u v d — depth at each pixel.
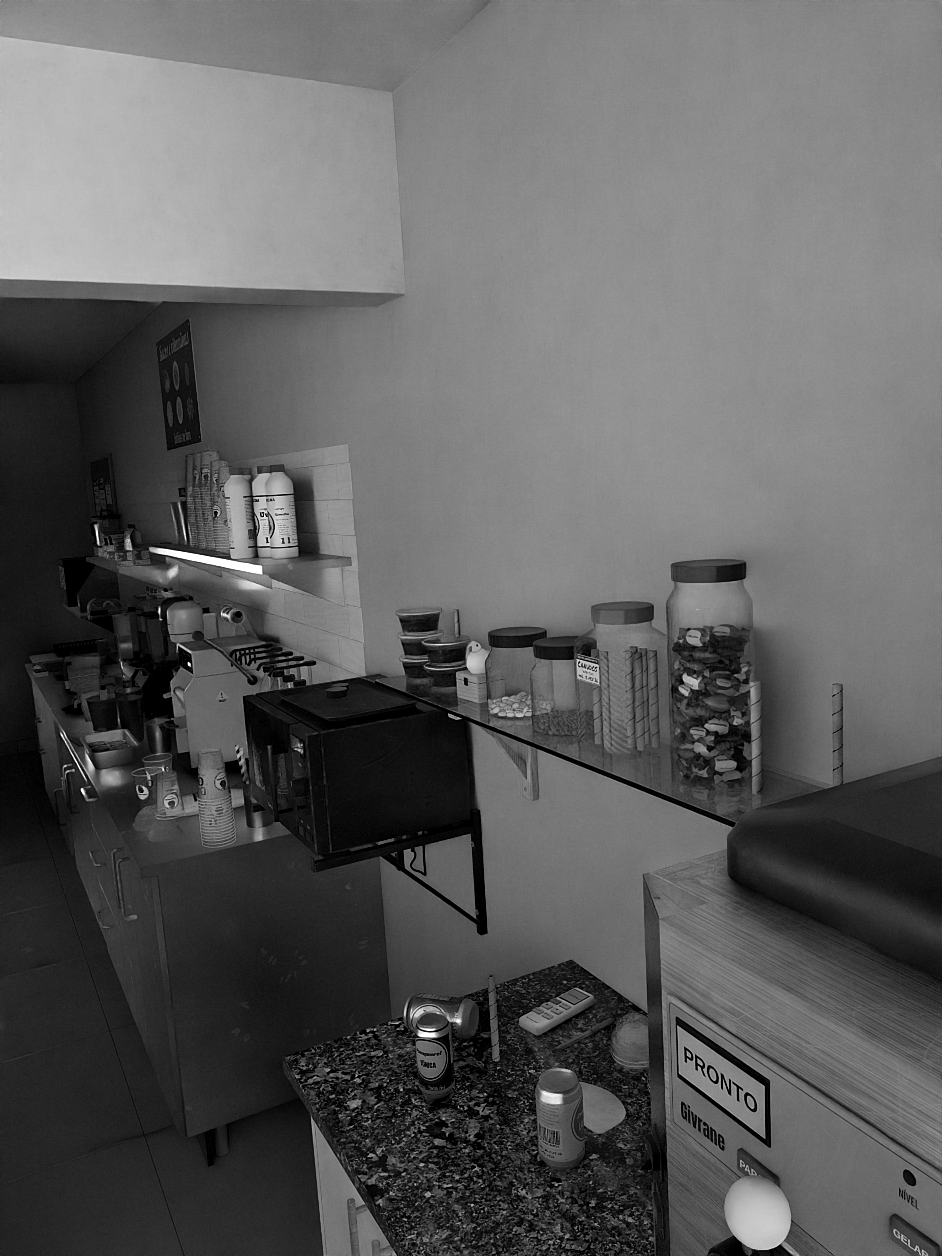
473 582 2.145
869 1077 0.538
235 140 2.045
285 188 2.105
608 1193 1.327
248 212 2.073
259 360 3.288
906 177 1.110
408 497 2.386
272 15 1.810
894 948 0.612
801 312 1.265
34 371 6.539
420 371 2.245
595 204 1.609
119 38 1.865
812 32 1.197
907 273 1.124
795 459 1.304
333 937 2.815
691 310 1.442
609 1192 1.329
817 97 1.202
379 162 2.198
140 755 3.633
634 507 1.618
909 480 1.156
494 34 1.808
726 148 1.343
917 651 1.175
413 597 2.433
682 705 1.339
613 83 1.533
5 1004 3.680
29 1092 3.122
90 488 7.230
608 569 1.702
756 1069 0.613
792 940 0.648
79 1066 3.249
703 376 1.437
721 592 1.460
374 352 2.457
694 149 1.396
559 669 1.881
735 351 1.375
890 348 1.156
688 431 1.480
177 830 2.800
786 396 1.304
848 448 1.227
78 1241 2.483
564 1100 1.354
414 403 2.293
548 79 1.680
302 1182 2.646
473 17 1.864
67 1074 3.208
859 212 1.170
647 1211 1.291
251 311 3.299
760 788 1.290
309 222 2.137
